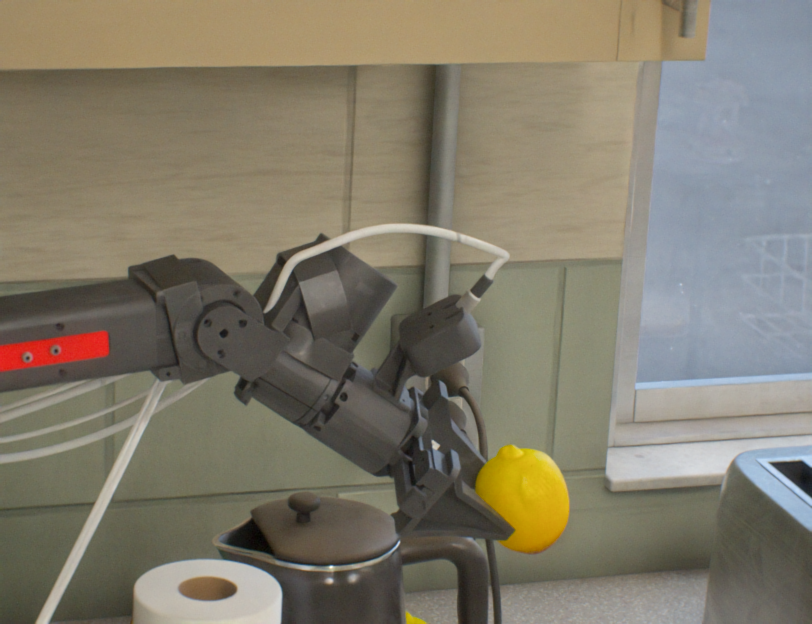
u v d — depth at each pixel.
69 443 1.572
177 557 2.032
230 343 1.448
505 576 2.133
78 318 1.414
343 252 1.480
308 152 1.955
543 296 2.059
